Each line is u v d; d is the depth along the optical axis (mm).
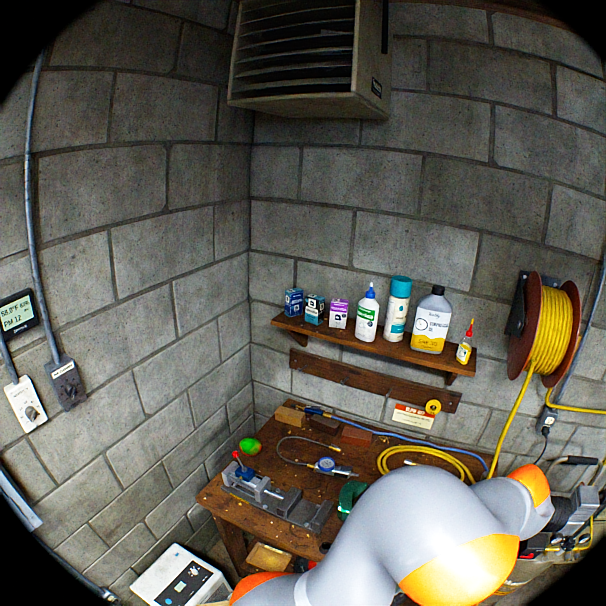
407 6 730
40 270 535
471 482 965
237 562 1132
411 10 732
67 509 598
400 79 853
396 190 988
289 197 1146
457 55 745
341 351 1270
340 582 301
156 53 623
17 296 470
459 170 885
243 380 1451
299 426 1265
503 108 755
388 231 1044
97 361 730
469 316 1017
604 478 905
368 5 522
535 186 796
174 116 775
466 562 218
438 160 901
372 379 1223
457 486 307
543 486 473
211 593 840
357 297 1164
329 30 720
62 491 594
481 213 900
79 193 588
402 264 1060
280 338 1366
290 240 1200
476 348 1031
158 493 997
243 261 1273
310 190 1105
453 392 1109
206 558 1326
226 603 629
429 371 1138
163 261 899
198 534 1268
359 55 545
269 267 1275
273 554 1243
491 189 862
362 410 1318
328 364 1283
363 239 1088
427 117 866
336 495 962
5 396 458
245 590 412
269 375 1464
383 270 1094
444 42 743
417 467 349
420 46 781
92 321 701
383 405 1272
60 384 576
